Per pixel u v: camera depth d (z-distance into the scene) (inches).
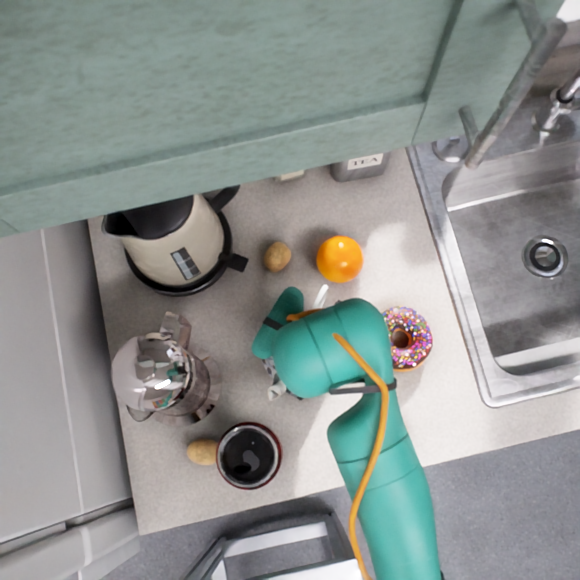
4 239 29.30
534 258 47.61
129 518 38.63
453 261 40.67
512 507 70.95
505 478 71.70
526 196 48.80
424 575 19.88
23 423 26.81
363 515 20.78
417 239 41.17
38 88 13.76
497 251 47.81
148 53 13.47
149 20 12.50
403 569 20.06
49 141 15.90
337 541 51.80
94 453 34.96
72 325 36.25
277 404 38.85
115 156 17.40
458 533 70.42
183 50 13.65
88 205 19.31
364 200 41.88
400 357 37.48
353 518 20.62
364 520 20.81
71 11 11.78
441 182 41.98
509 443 38.03
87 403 35.73
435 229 41.14
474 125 18.50
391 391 20.53
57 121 15.13
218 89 15.40
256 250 41.21
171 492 37.75
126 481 39.79
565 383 38.65
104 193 18.77
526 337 46.23
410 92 17.76
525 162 43.94
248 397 38.98
